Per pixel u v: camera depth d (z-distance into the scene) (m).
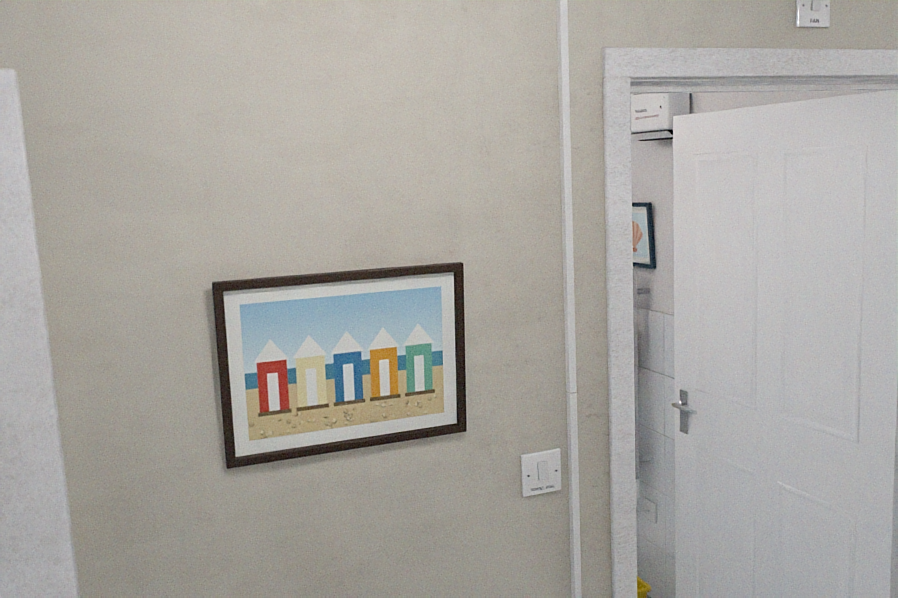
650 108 3.063
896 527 2.204
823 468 2.392
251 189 1.403
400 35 1.461
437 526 1.605
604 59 1.597
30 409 1.101
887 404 2.173
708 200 2.718
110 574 1.399
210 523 1.449
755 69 1.719
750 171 2.536
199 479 1.432
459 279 1.523
